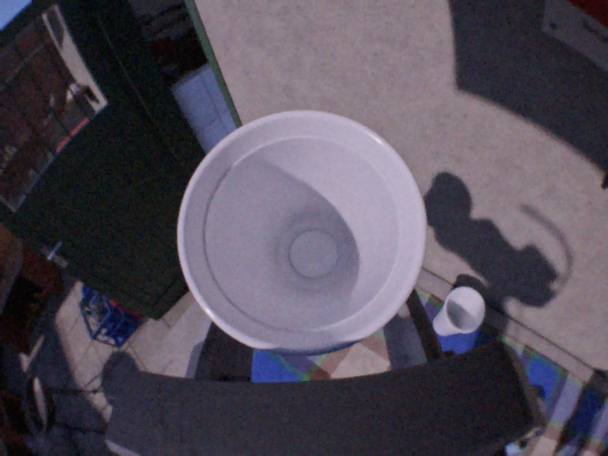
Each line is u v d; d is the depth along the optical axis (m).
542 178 0.179
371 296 0.071
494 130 0.190
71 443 0.945
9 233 1.405
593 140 0.105
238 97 0.419
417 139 0.268
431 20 0.147
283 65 0.298
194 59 4.178
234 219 0.094
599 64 0.056
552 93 0.116
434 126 0.239
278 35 0.257
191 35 3.763
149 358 1.454
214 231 0.080
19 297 1.785
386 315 0.059
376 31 0.189
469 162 0.240
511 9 0.089
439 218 0.343
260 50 0.295
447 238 0.361
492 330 0.368
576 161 0.134
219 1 0.243
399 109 0.252
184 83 1.160
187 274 0.065
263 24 0.252
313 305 0.101
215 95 1.370
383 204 0.082
